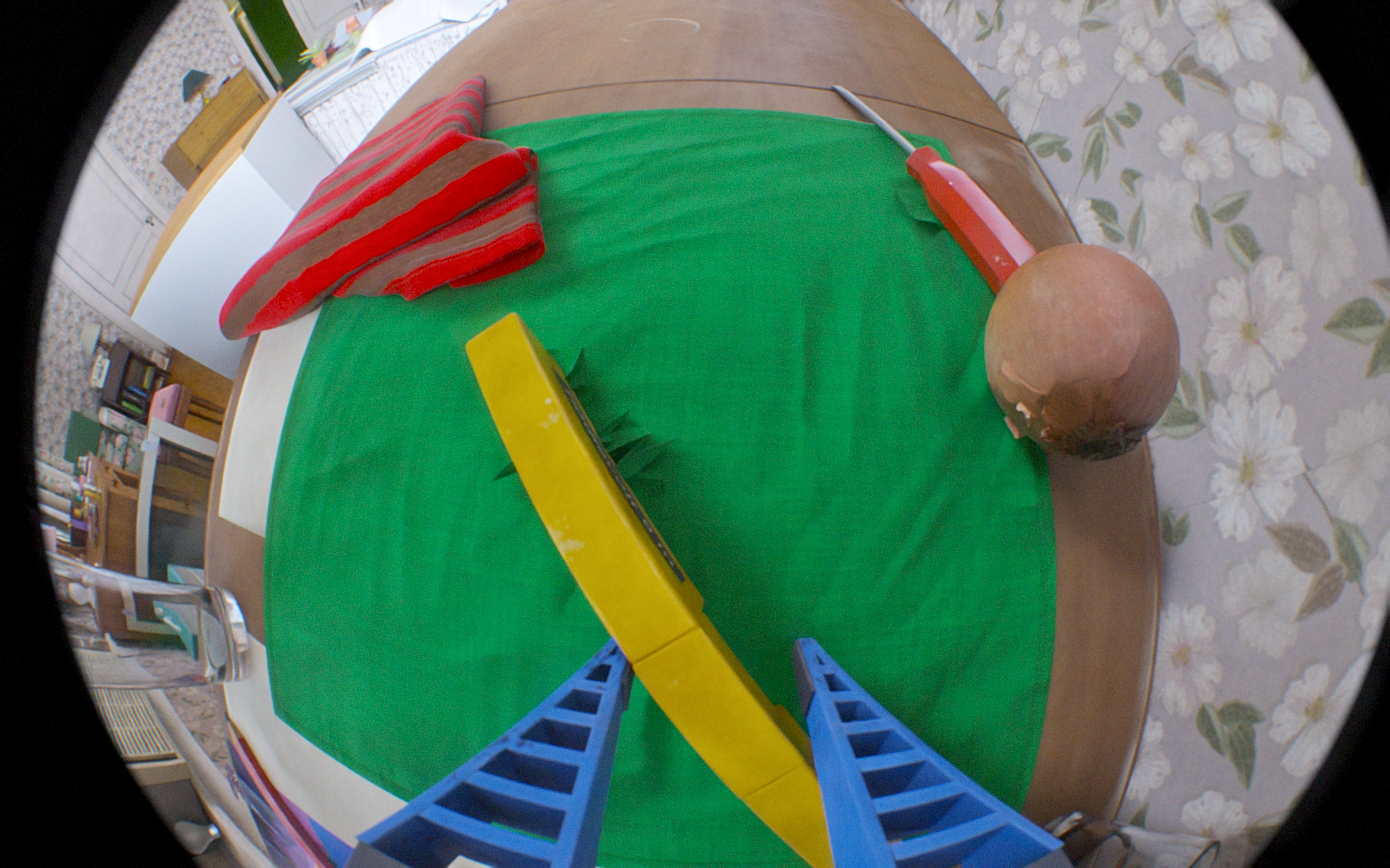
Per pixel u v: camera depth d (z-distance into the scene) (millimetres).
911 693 107
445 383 136
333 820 66
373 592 110
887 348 144
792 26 248
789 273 153
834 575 119
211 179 335
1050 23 148
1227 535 92
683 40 230
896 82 218
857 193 170
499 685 104
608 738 60
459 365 138
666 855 86
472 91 178
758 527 123
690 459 129
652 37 233
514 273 151
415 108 215
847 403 136
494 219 151
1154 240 138
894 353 143
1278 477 62
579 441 90
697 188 167
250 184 463
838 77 213
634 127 184
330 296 151
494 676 105
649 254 154
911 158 163
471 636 109
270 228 618
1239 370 90
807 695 78
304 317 149
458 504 122
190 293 460
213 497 113
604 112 192
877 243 160
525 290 148
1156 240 136
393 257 143
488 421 132
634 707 105
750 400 136
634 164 172
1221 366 102
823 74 214
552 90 205
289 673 92
